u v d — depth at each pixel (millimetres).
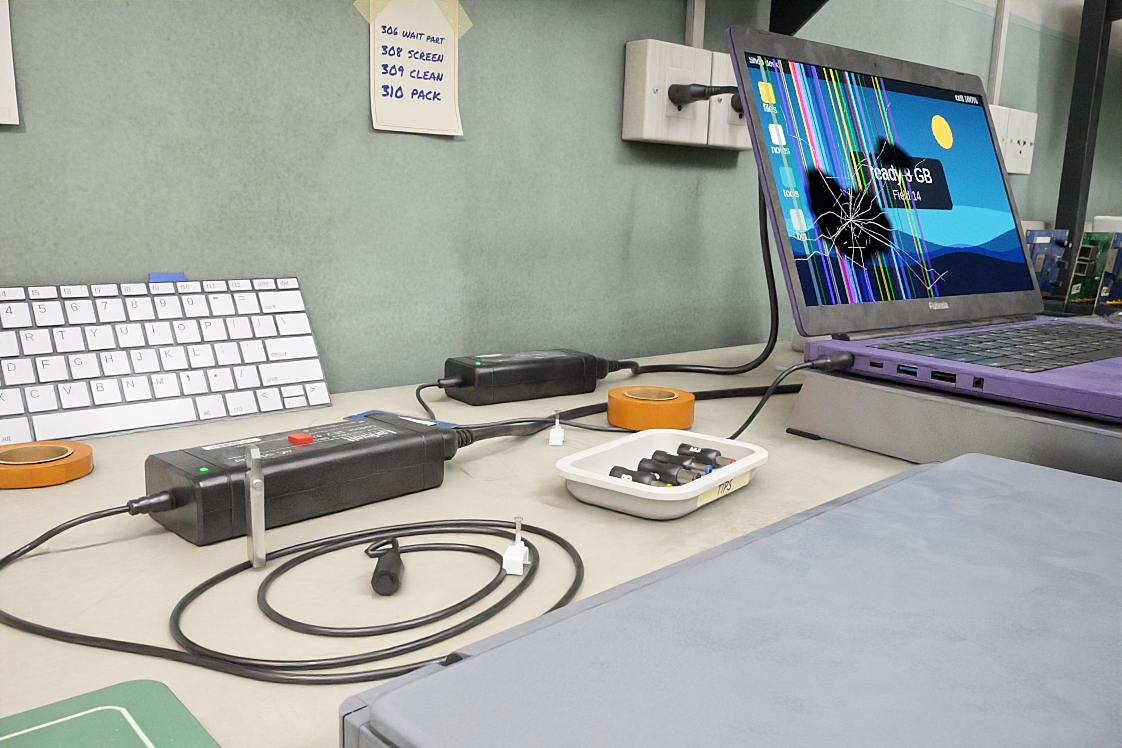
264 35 618
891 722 219
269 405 609
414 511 432
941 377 529
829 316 606
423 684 230
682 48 828
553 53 774
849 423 570
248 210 630
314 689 275
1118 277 1152
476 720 215
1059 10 1348
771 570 309
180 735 245
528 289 798
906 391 528
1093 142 1311
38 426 521
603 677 236
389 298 711
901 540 341
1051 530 357
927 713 224
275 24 621
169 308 592
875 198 673
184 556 371
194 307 602
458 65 717
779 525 358
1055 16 1343
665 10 848
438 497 453
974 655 254
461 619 323
